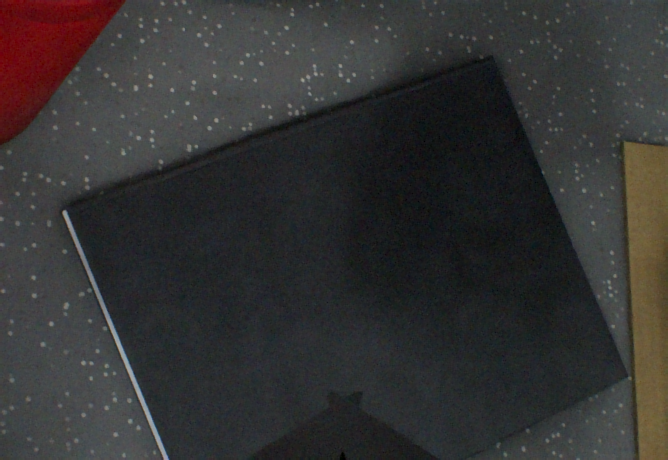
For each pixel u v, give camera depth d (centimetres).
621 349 73.4
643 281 74.4
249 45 68.6
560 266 71.8
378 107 69.5
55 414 61.6
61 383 61.9
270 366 64.7
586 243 73.9
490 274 70.1
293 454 23.3
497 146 71.7
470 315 69.2
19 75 52.5
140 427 62.9
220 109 67.3
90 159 64.4
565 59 75.6
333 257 67.0
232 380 63.9
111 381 62.8
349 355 66.3
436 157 70.2
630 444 72.5
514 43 74.5
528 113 74.0
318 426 24.8
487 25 74.1
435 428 67.3
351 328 66.7
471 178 70.7
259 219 65.9
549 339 70.7
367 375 66.5
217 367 63.8
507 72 74.0
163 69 66.6
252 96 68.1
